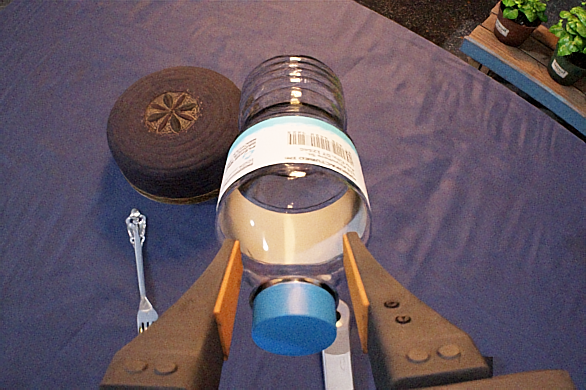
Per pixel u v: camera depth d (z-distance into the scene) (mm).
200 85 552
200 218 576
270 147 186
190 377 85
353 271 132
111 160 609
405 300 110
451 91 648
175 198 567
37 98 654
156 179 523
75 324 522
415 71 662
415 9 1880
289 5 716
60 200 587
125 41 693
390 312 105
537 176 595
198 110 537
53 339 513
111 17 717
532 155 608
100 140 622
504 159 605
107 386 82
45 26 718
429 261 552
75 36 703
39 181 598
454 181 593
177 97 544
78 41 698
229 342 122
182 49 682
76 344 512
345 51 676
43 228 571
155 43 689
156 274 548
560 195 583
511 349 505
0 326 517
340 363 492
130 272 549
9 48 702
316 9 712
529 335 511
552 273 541
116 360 90
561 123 1508
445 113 633
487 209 577
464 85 653
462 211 576
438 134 620
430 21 1852
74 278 545
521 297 530
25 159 612
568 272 540
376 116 631
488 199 582
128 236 567
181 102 541
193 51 680
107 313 529
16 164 609
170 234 568
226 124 532
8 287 538
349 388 482
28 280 543
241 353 512
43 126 634
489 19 1156
